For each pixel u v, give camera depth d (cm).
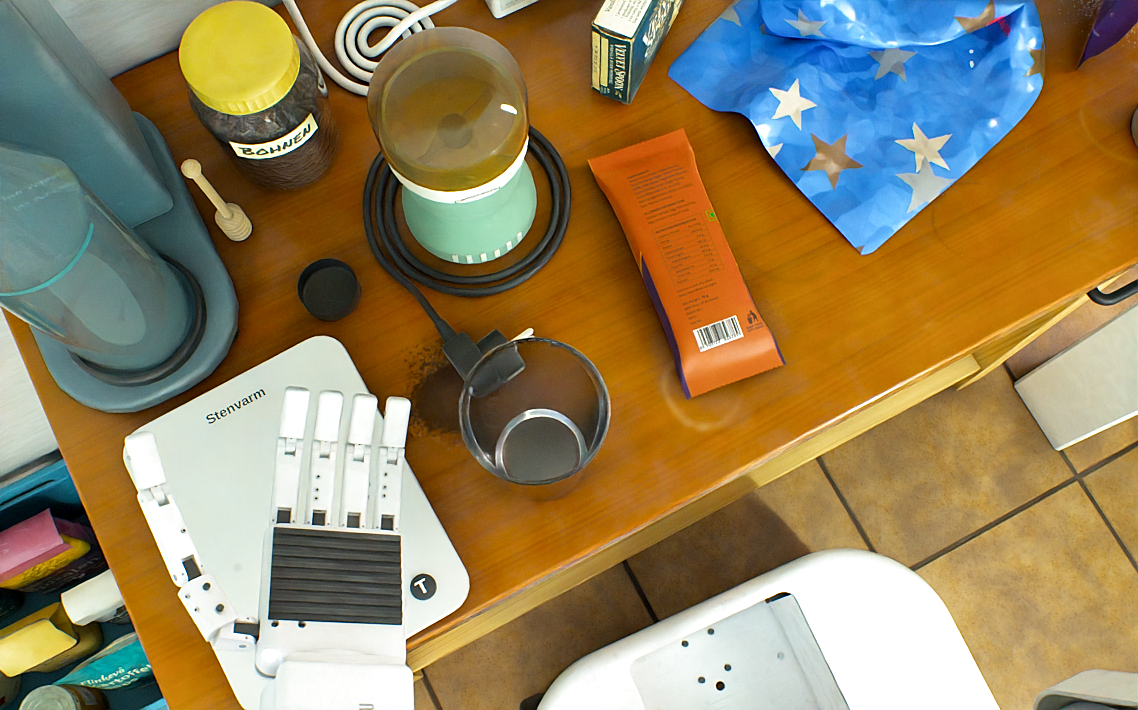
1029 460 169.6
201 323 79.3
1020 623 163.4
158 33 86.2
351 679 55.0
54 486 150.7
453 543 78.4
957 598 164.3
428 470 79.8
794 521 167.1
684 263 81.1
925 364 82.0
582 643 162.4
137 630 76.9
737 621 141.9
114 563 78.0
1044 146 86.5
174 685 75.9
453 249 81.3
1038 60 86.2
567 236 84.4
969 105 86.6
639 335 82.4
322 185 85.3
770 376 81.7
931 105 86.6
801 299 83.2
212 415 78.9
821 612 126.6
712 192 85.4
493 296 83.1
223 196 85.1
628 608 163.7
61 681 133.6
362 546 64.5
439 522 77.1
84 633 155.0
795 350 82.2
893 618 126.4
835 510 167.5
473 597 77.5
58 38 67.9
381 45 87.3
